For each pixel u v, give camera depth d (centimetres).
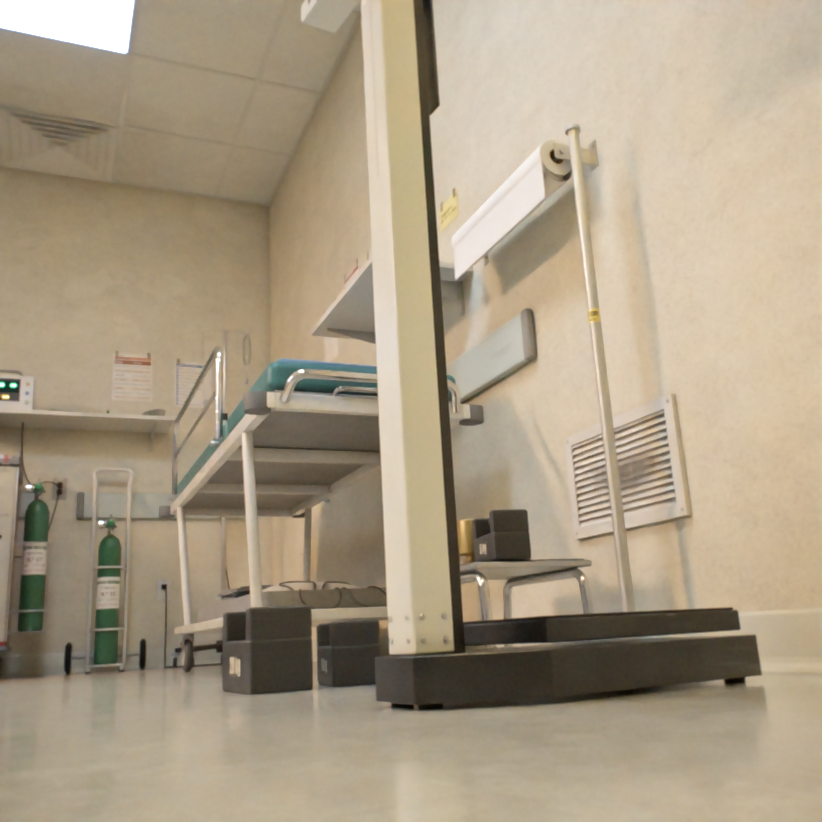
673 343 173.4
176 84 419.1
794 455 143.4
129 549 433.7
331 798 51.9
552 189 205.7
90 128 451.8
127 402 473.1
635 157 188.6
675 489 168.8
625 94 193.3
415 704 107.2
